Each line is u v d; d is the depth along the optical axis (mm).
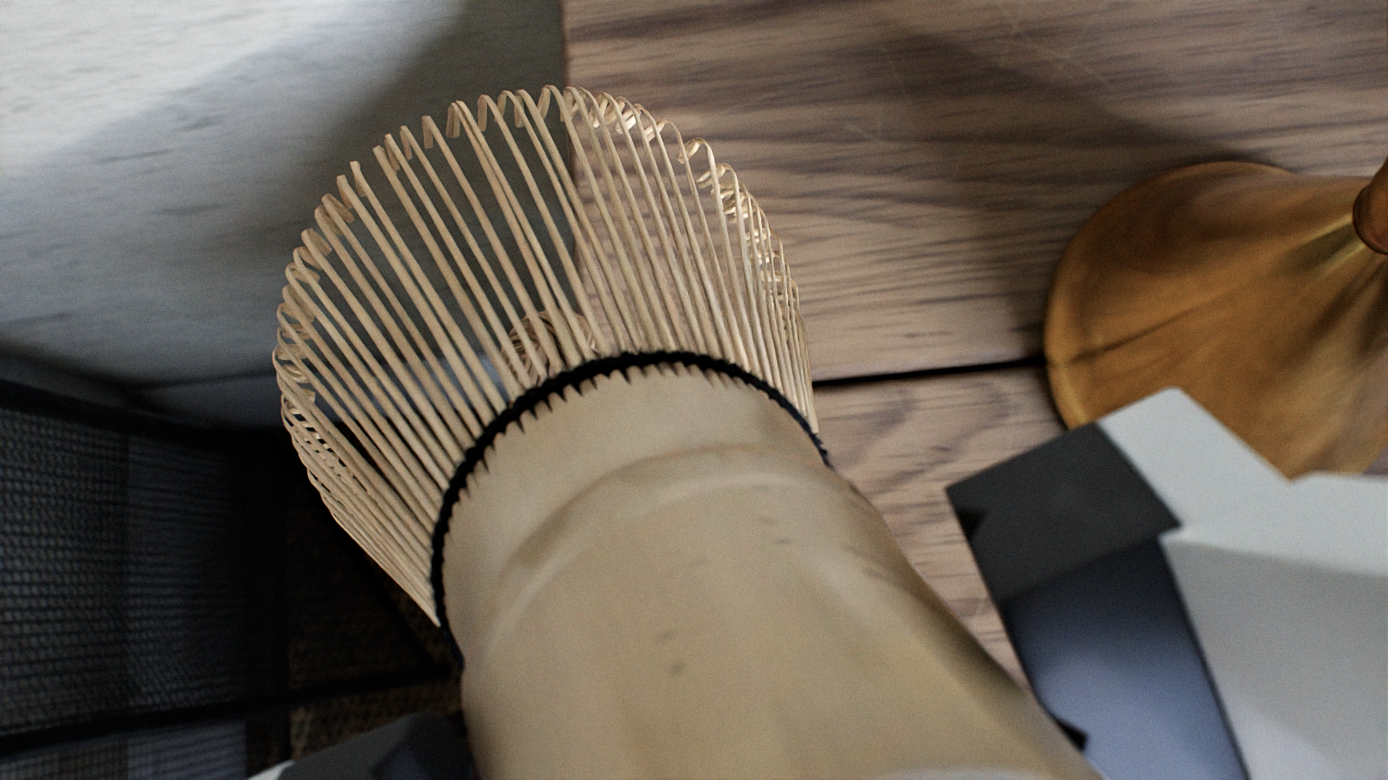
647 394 90
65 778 960
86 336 905
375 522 113
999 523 66
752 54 386
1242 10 368
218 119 549
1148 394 318
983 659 62
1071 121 370
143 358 987
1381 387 296
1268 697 57
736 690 55
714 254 117
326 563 1095
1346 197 242
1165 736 61
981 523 66
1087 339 338
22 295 791
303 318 131
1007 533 64
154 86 512
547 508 79
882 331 368
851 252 372
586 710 60
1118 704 61
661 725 55
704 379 94
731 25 389
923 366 366
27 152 568
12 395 800
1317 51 363
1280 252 259
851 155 377
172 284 792
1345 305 253
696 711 55
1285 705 56
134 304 831
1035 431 357
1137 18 372
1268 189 279
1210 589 56
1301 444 308
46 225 666
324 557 1106
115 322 873
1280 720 57
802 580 64
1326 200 249
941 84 377
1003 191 369
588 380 93
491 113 565
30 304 812
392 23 474
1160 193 344
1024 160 370
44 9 444
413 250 761
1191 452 63
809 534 70
